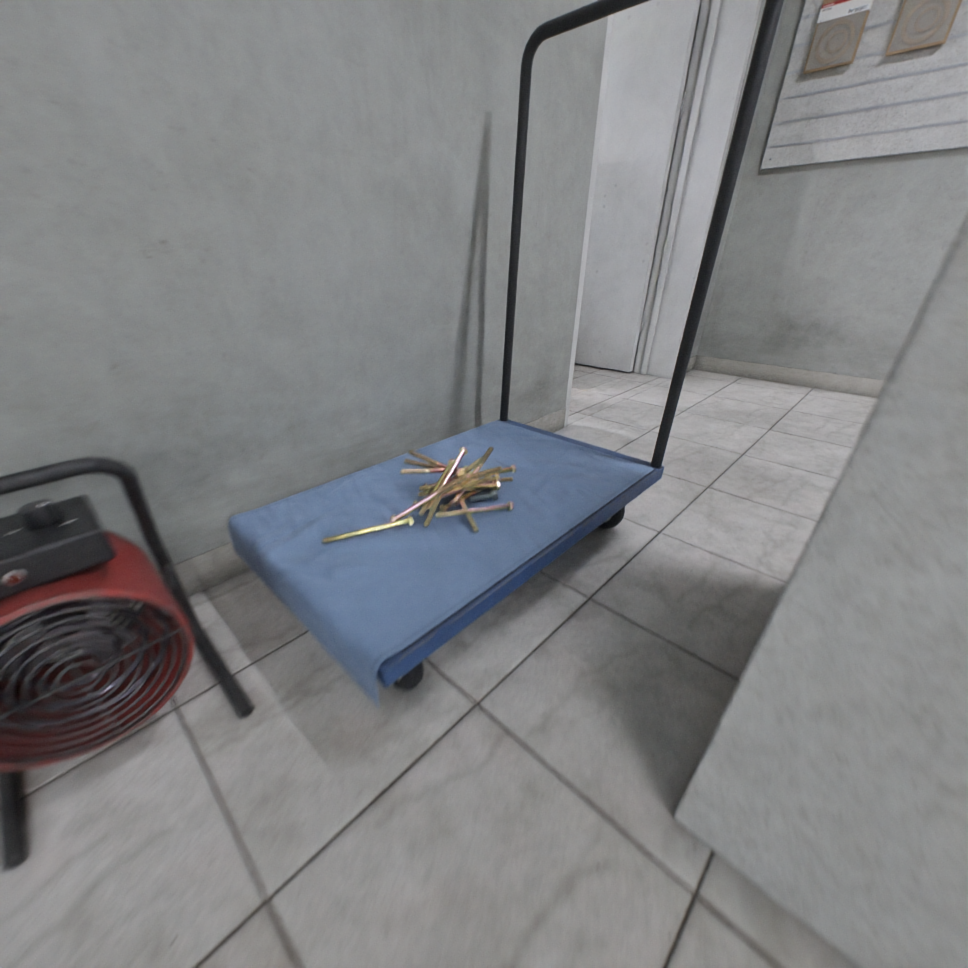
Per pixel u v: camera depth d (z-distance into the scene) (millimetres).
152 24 522
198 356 678
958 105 1425
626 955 389
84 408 603
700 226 1822
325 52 655
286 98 641
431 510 709
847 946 382
